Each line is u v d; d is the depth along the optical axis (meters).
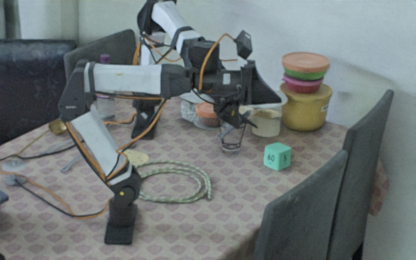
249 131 2.771
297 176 2.481
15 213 2.223
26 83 3.049
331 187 2.201
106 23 3.333
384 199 2.865
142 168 2.497
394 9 2.671
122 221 2.149
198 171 2.475
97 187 2.376
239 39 2.002
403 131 2.797
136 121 2.751
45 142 2.641
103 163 2.091
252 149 2.644
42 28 3.377
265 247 2.000
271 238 1.996
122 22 3.288
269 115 2.790
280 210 1.970
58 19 3.314
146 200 2.318
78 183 2.395
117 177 2.093
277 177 2.471
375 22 2.722
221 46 3.077
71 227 2.169
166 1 2.528
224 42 3.064
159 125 2.792
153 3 2.488
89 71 1.985
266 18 2.938
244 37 1.983
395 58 2.726
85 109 2.021
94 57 2.995
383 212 2.940
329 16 2.805
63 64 3.034
